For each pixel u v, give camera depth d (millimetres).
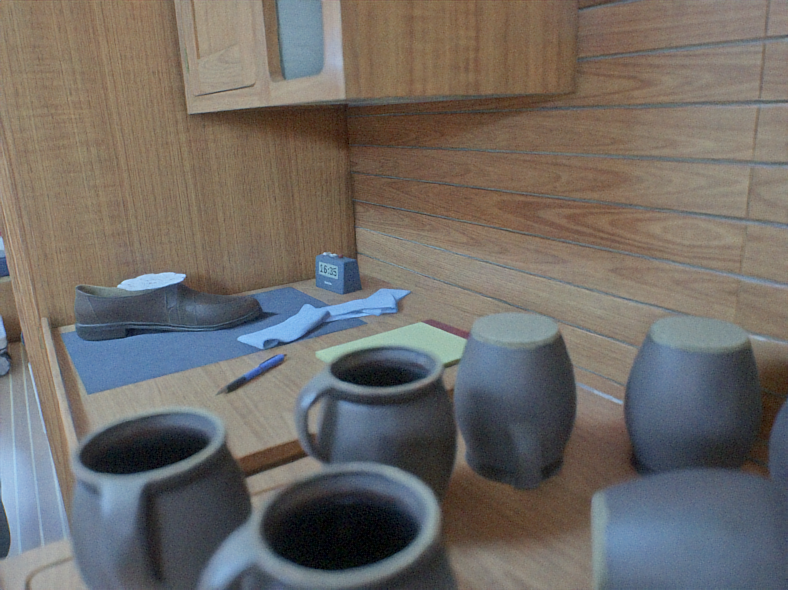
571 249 817
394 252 1206
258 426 682
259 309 1040
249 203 1187
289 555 373
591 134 753
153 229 1104
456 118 968
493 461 587
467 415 585
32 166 981
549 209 837
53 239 1021
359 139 1239
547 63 721
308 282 1264
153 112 1060
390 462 473
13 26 925
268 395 758
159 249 1117
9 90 941
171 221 1117
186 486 381
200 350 914
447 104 980
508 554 497
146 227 1096
